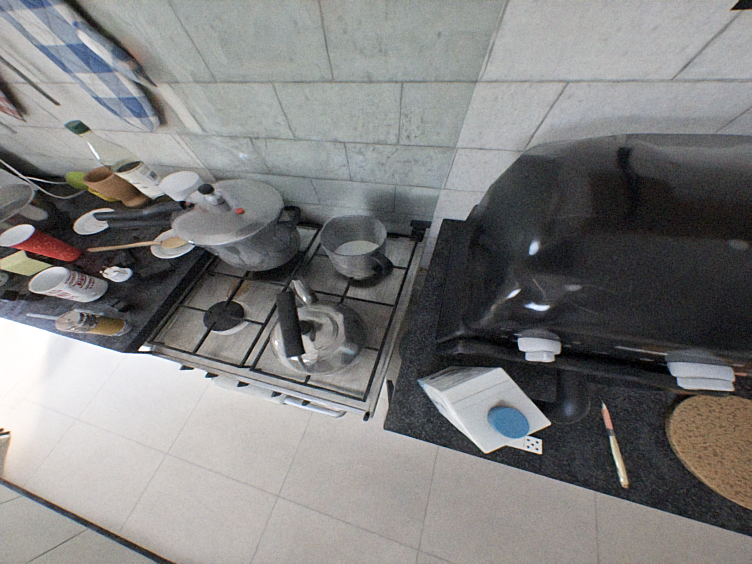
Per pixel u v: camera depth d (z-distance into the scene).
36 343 1.531
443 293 0.454
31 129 0.608
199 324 0.551
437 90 0.322
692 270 0.151
